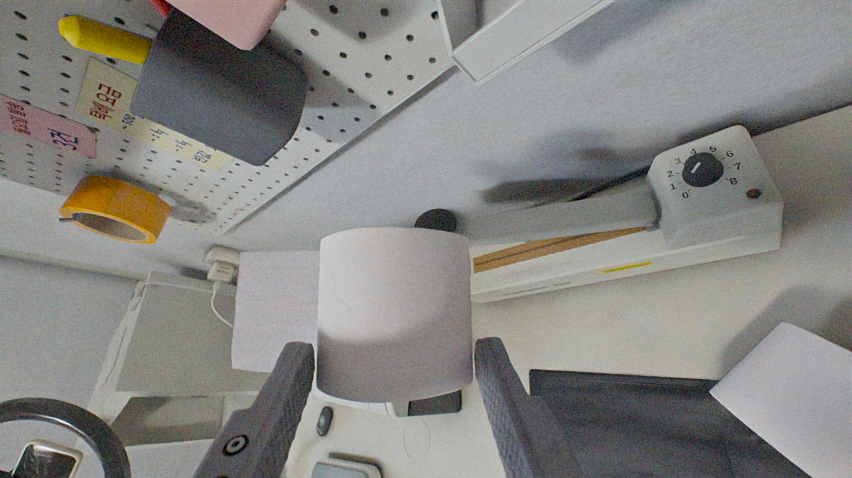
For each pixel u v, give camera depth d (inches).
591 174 16.98
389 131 14.46
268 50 9.52
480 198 19.59
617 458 12.51
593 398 13.65
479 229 13.10
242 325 7.84
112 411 25.80
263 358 7.77
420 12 8.92
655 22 9.75
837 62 10.76
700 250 11.27
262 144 9.85
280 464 4.51
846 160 10.96
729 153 9.66
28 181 17.84
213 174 16.63
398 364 5.39
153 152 15.14
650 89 11.97
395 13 8.97
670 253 11.62
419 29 9.36
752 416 8.62
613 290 14.49
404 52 10.04
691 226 9.83
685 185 10.18
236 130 9.32
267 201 20.75
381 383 5.29
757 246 10.93
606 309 14.44
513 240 12.81
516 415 4.53
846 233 10.46
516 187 18.35
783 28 9.80
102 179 16.41
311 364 5.99
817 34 9.93
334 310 5.86
